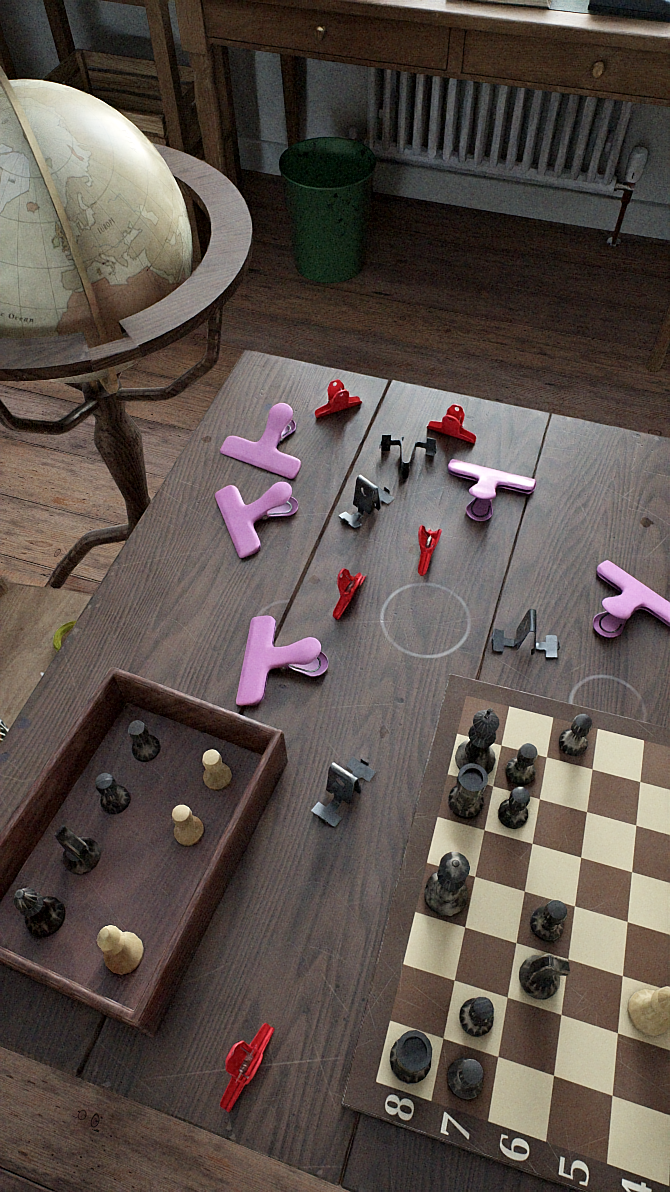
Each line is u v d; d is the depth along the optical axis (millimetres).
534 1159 564
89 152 959
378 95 2377
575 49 1635
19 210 935
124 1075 607
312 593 851
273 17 1766
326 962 649
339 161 2317
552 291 2345
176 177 1187
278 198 2637
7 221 937
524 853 681
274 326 2273
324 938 659
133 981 635
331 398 993
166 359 2199
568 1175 559
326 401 1015
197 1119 591
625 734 741
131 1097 600
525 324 2263
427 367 2169
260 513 892
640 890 664
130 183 987
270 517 910
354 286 2371
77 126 962
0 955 599
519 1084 589
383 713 771
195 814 710
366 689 786
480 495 879
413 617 832
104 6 2496
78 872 678
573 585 852
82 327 1019
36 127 942
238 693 782
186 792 721
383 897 676
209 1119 591
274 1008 631
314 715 771
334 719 768
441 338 2235
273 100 2546
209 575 865
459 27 1638
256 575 865
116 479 1444
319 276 2362
